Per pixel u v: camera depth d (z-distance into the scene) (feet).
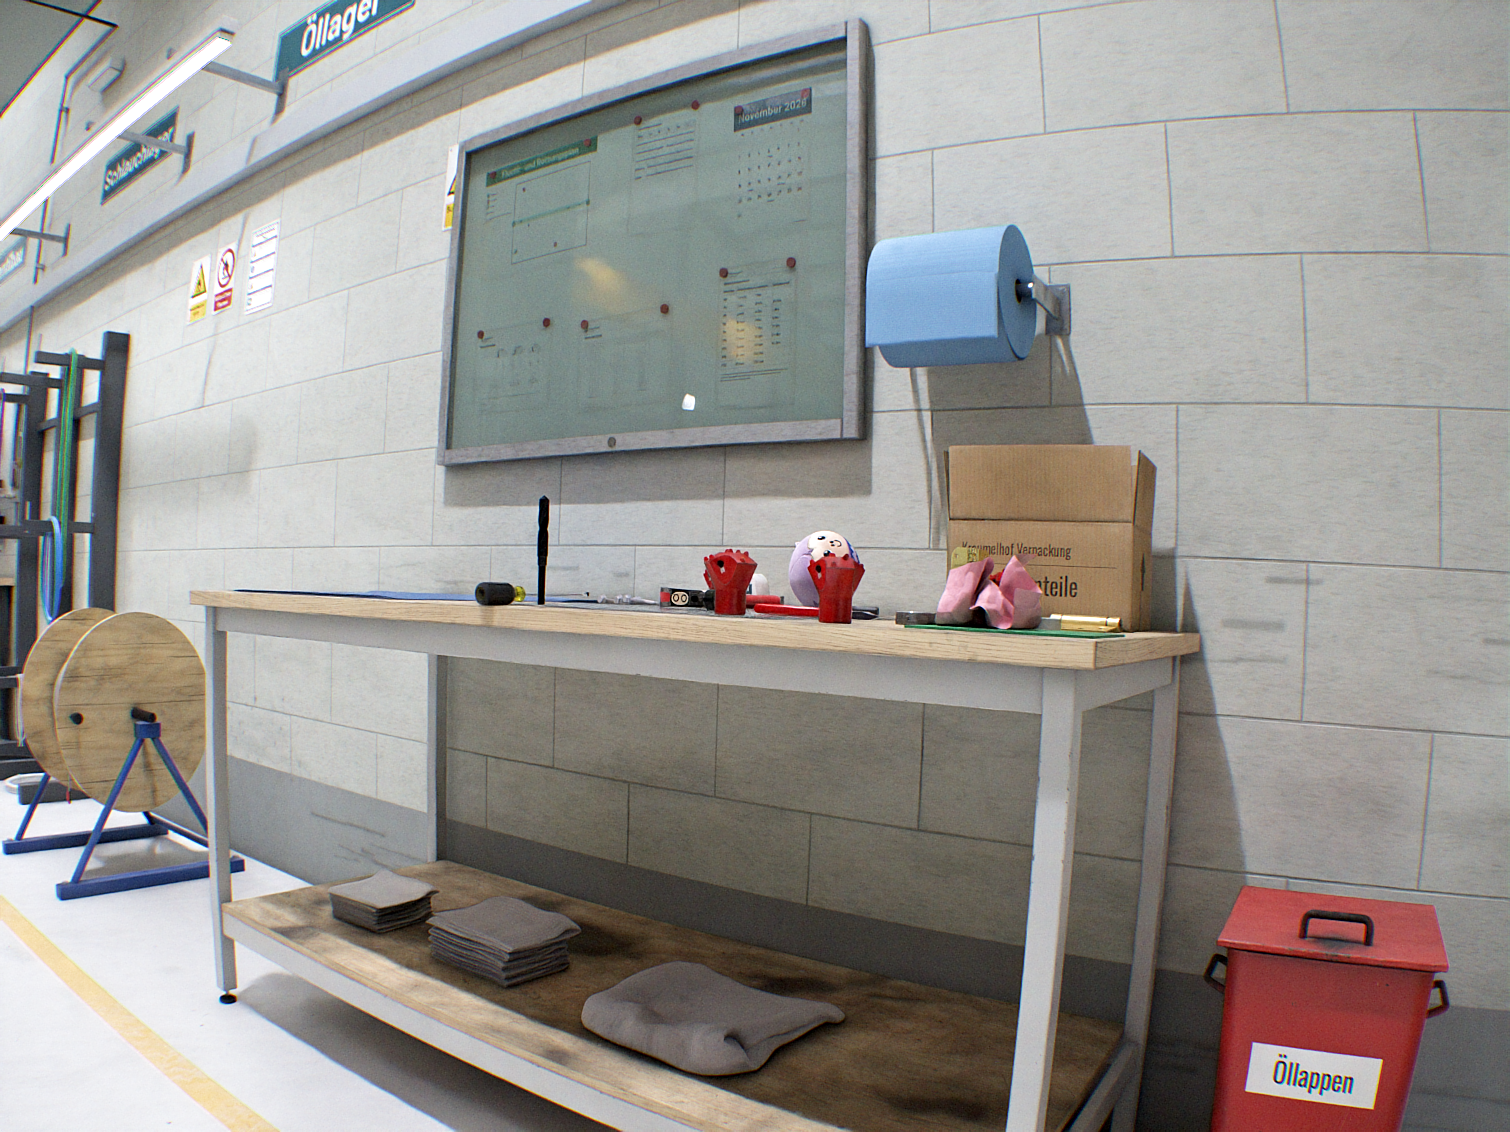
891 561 6.958
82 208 15.483
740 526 7.633
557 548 8.657
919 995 6.490
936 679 4.120
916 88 6.751
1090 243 6.112
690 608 6.706
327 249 10.666
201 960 8.229
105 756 9.959
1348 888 5.261
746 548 7.606
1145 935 5.758
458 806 9.409
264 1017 7.280
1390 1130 3.893
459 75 9.450
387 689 9.985
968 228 6.580
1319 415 5.344
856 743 7.121
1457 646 4.897
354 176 10.414
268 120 11.585
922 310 5.925
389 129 10.078
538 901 8.241
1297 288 5.378
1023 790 6.446
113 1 15.516
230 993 7.511
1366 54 4.989
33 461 15.965
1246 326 5.574
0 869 9.762
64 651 10.699
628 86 8.044
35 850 10.645
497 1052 5.594
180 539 12.619
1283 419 5.472
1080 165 6.119
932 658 4.000
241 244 11.823
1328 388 5.305
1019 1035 3.885
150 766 10.435
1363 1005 3.984
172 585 12.761
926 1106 4.947
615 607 6.068
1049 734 3.830
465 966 6.575
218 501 11.991
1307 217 5.310
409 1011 6.037
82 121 15.889
